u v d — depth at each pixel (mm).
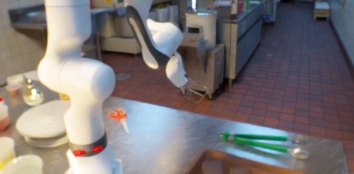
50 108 1118
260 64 4457
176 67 1064
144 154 940
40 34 4006
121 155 936
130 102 1312
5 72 3565
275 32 6641
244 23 3579
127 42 4808
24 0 3657
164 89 3605
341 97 3259
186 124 1118
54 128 973
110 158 802
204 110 3054
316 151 923
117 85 3762
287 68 4250
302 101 3192
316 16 8937
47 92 1439
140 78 3983
